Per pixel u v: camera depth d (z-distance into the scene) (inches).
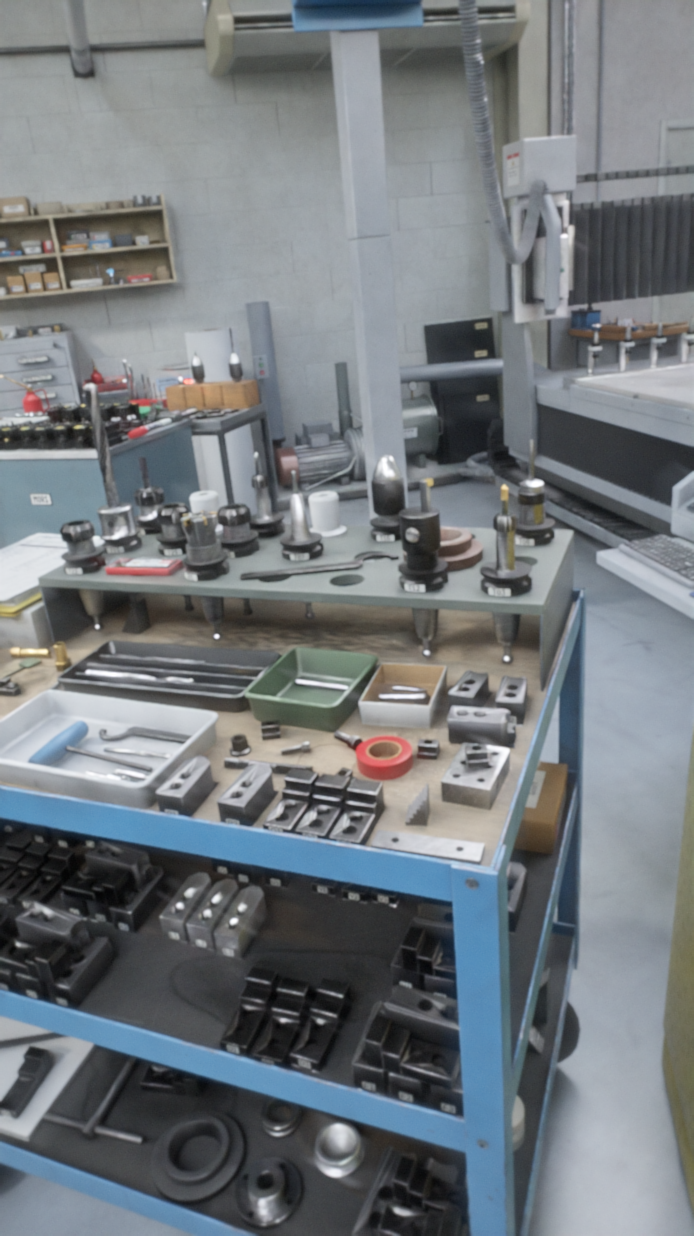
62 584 48.42
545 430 180.40
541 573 42.15
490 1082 31.60
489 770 32.88
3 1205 56.90
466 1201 41.19
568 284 171.02
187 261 215.75
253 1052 38.21
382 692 41.37
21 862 50.80
